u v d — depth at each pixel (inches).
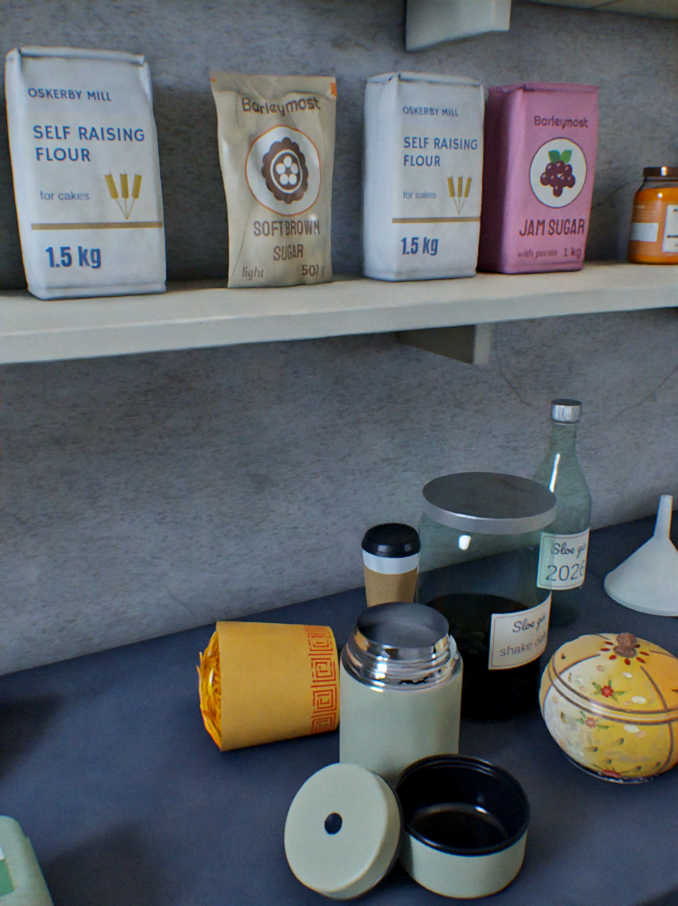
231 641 26.71
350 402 36.49
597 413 43.91
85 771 26.87
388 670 24.48
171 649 33.98
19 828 20.92
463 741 28.36
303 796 23.26
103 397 31.29
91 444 31.65
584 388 42.96
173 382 32.51
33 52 23.46
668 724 25.00
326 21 31.08
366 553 34.58
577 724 25.73
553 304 27.86
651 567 37.40
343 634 35.15
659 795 25.85
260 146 27.55
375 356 36.35
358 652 25.38
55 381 30.27
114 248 25.80
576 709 25.79
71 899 22.04
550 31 35.81
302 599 38.37
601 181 39.47
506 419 40.82
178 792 25.94
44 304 24.76
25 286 28.73
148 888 22.39
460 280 31.39
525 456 42.23
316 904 21.89
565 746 26.52
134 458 32.72
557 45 36.20
